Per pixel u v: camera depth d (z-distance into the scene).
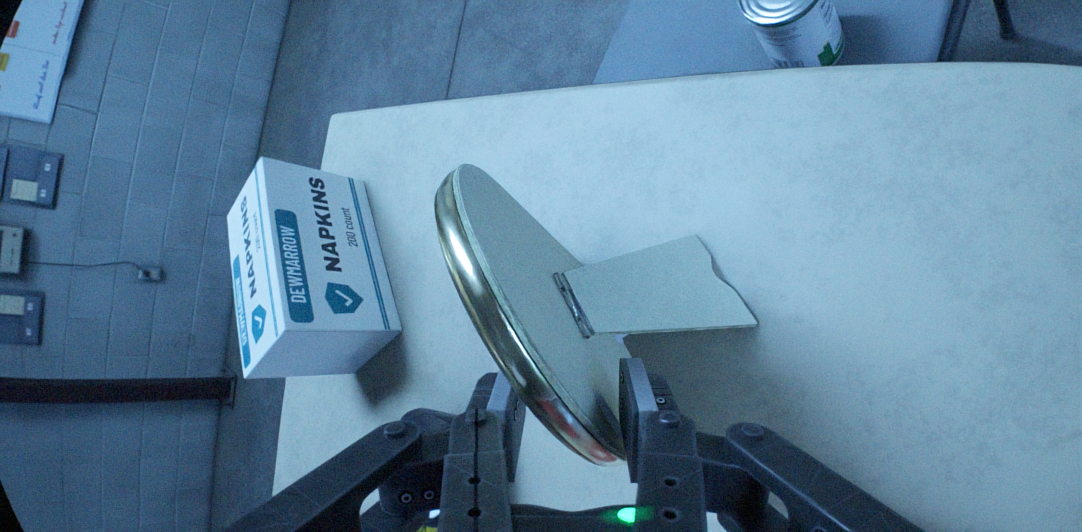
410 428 0.120
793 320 0.235
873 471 0.206
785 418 0.232
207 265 2.680
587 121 0.327
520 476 0.332
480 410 0.128
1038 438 0.168
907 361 0.203
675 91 0.288
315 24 2.492
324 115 2.273
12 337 1.989
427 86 1.760
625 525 0.089
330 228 0.437
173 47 2.375
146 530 2.553
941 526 0.186
